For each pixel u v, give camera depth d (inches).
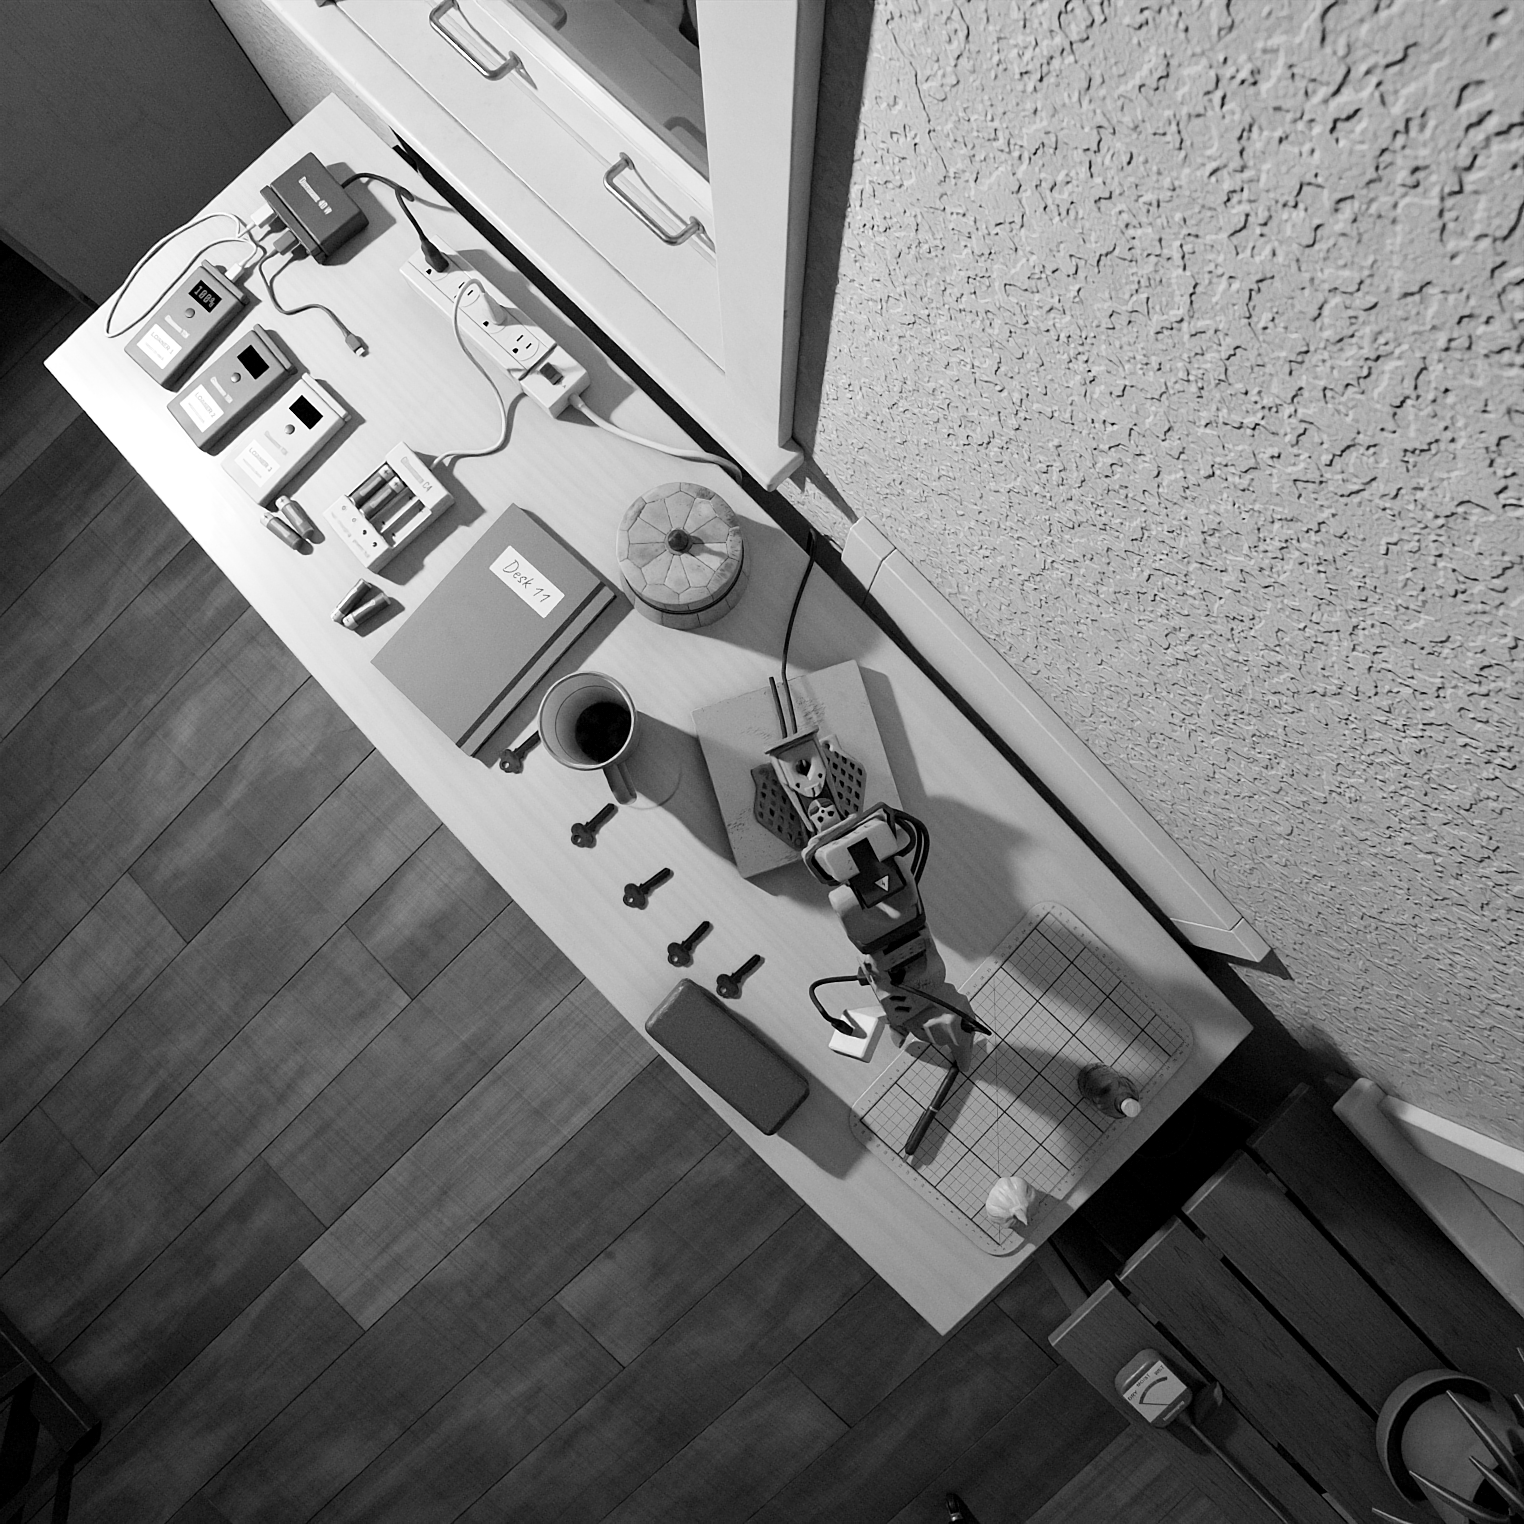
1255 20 9.59
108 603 67.44
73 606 67.43
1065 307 16.07
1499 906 18.81
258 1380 65.15
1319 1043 36.47
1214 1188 36.78
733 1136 65.99
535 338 37.15
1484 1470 30.13
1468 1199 33.81
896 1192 37.16
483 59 33.53
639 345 33.05
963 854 37.70
